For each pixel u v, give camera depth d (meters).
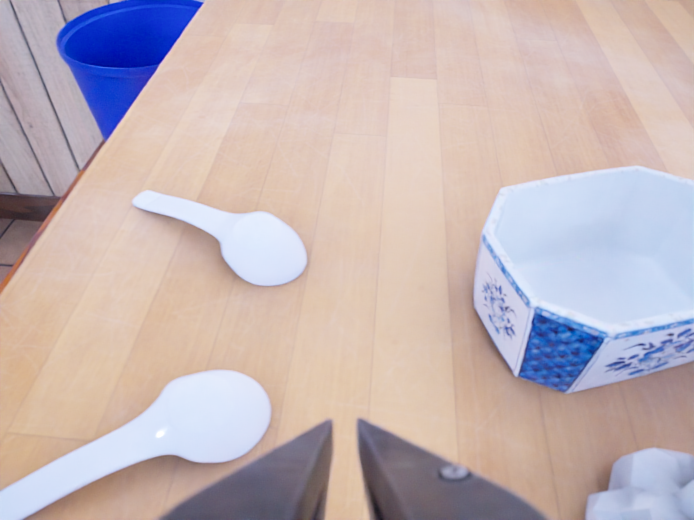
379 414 0.255
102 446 0.228
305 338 0.284
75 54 0.736
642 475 0.200
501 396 0.262
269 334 0.285
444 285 0.311
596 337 0.221
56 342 0.280
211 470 0.235
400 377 0.269
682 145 0.415
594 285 0.306
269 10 0.580
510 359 0.266
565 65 0.503
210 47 0.517
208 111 0.437
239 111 0.438
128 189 0.367
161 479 0.232
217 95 0.455
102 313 0.293
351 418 0.253
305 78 0.477
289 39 0.532
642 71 0.498
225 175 0.379
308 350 0.279
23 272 0.313
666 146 0.414
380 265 0.321
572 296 0.300
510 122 0.433
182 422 0.227
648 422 0.253
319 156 0.396
